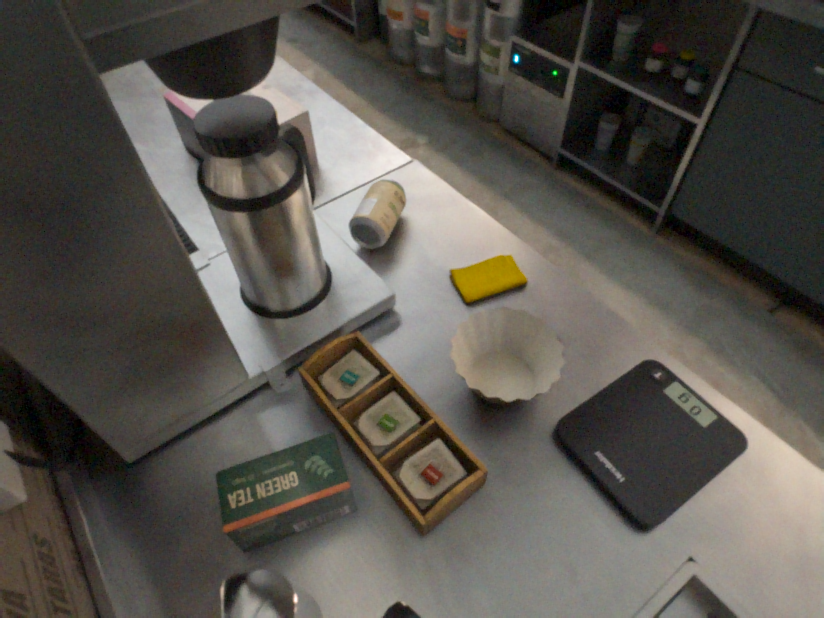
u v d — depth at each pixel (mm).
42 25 329
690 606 554
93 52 362
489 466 627
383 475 585
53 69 347
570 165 2380
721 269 1988
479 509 597
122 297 486
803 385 1670
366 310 740
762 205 1726
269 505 534
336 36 3310
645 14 2077
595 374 699
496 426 659
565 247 2088
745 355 1747
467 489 575
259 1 407
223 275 792
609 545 568
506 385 693
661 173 2168
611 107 2356
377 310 754
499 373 705
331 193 955
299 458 564
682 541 567
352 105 2802
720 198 1832
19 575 410
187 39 393
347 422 664
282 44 3273
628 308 1888
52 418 633
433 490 584
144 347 539
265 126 554
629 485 589
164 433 641
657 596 535
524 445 642
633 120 2349
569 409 669
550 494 604
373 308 745
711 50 2016
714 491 598
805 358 1730
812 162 1546
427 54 2817
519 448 640
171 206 950
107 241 444
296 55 3176
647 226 2147
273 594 543
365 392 651
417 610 537
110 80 1248
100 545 550
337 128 1083
